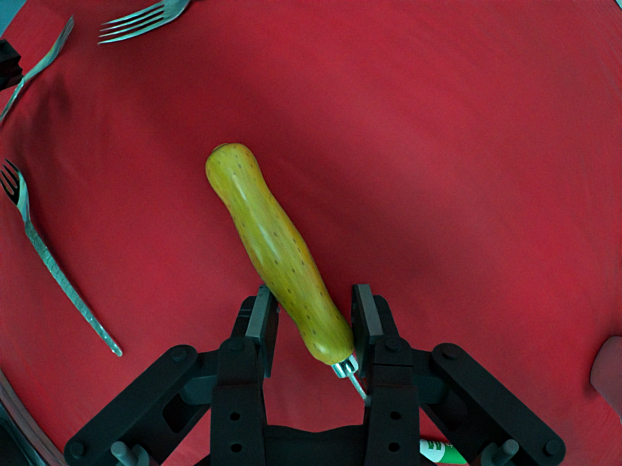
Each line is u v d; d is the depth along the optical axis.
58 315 0.151
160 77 0.139
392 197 0.137
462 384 0.069
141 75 0.140
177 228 0.143
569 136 0.129
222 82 0.138
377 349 0.087
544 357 0.137
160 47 0.138
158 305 0.145
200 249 0.143
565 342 0.136
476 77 0.131
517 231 0.135
